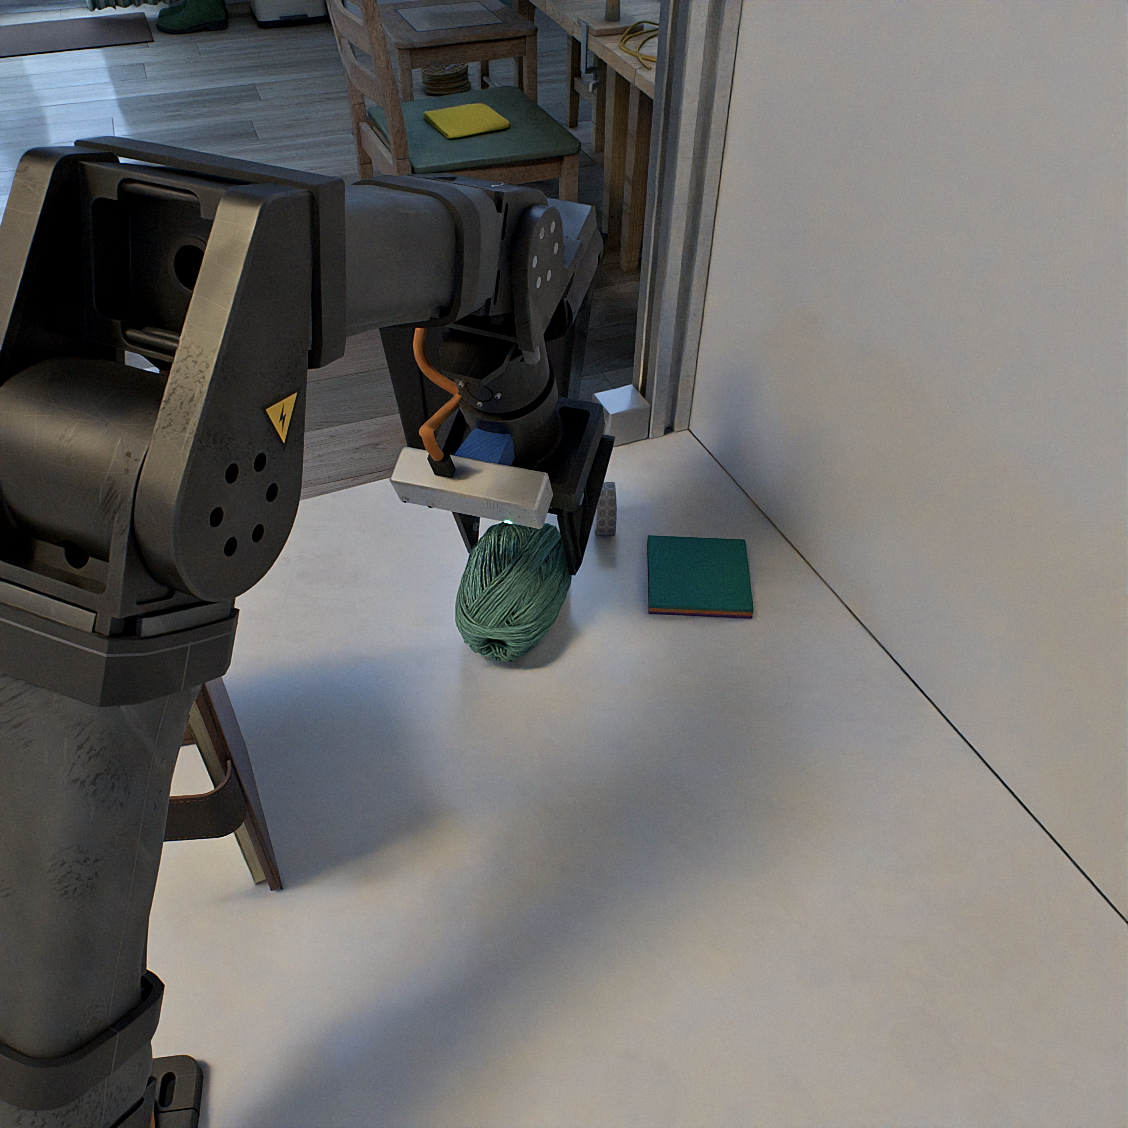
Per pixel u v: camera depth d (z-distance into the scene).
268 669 0.673
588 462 0.624
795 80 0.613
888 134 0.552
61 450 0.277
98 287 0.308
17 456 0.281
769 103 0.643
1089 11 0.422
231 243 0.268
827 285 0.641
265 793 0.602
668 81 0.680
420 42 2.698
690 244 0.757
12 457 0.281
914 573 0.640
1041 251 0.480
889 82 0.541
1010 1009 0.515
